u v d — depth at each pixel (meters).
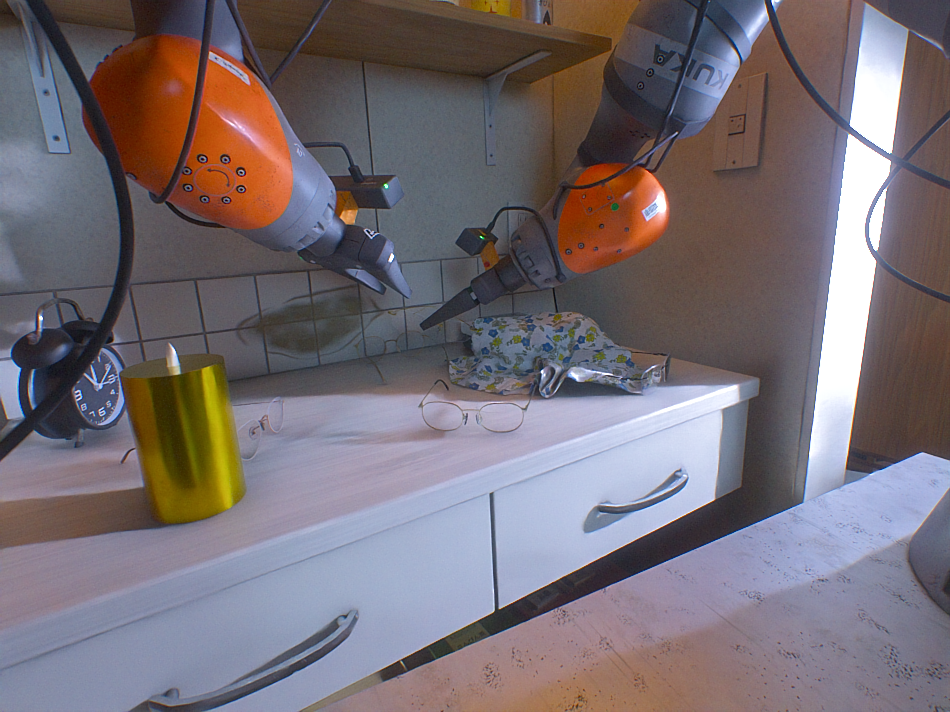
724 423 0.715
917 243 1.364
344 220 0.568
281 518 0.417
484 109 0.959
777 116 0.684
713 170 0.766
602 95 0.615
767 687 0.329
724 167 0.751
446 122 0.929
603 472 0.596
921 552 0.424
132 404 0.392
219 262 0.776
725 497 0.788
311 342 0.862
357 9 0.630
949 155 1.282
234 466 0.439
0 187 0.633
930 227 1.336
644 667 0.348
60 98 0.647
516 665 0.354
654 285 0.903
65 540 0.399
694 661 0.351
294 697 0.435
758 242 0.734
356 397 0.710
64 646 0.328
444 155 0.938
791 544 0.470
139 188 0.707
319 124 0.815
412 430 0.586
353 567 0.443
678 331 0.876
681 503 0.694
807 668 0.342
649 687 0.333
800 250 0.687
